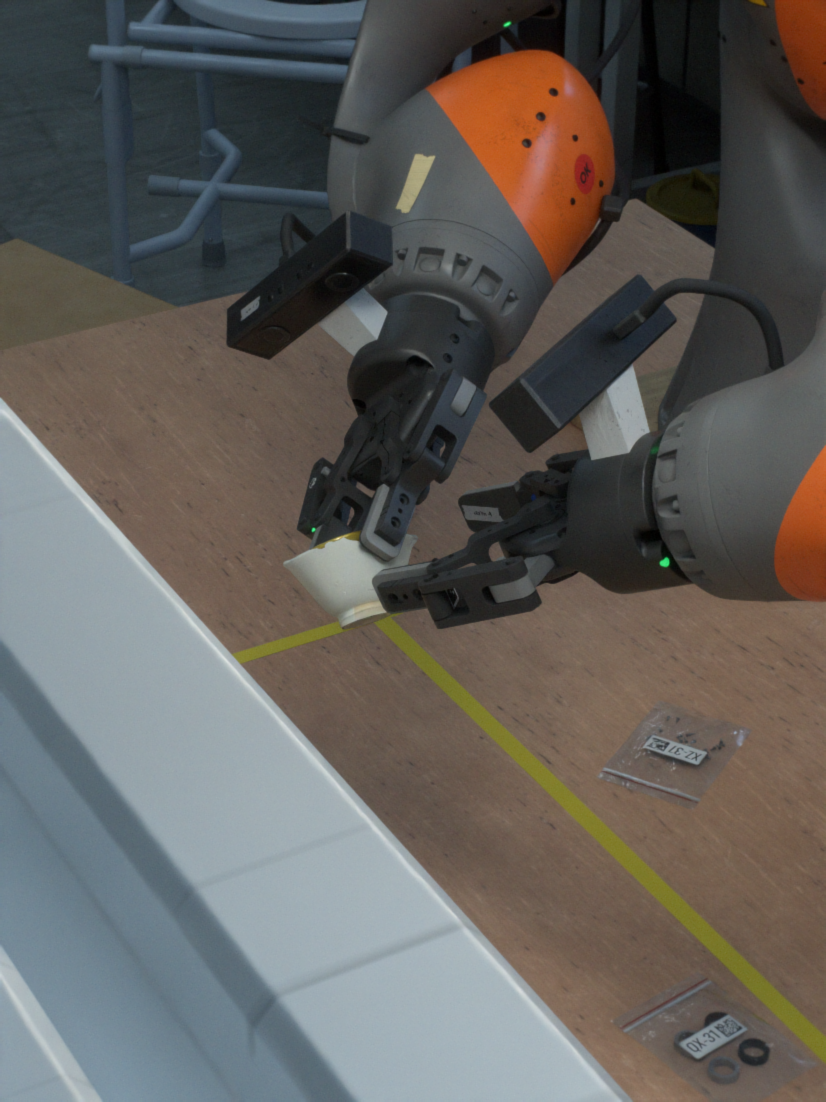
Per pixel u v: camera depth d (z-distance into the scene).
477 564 1.220
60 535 0.181
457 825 1.616
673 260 2.336
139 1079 0.146
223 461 2.012
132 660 0.167
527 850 1.595
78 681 0.165
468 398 1.331
